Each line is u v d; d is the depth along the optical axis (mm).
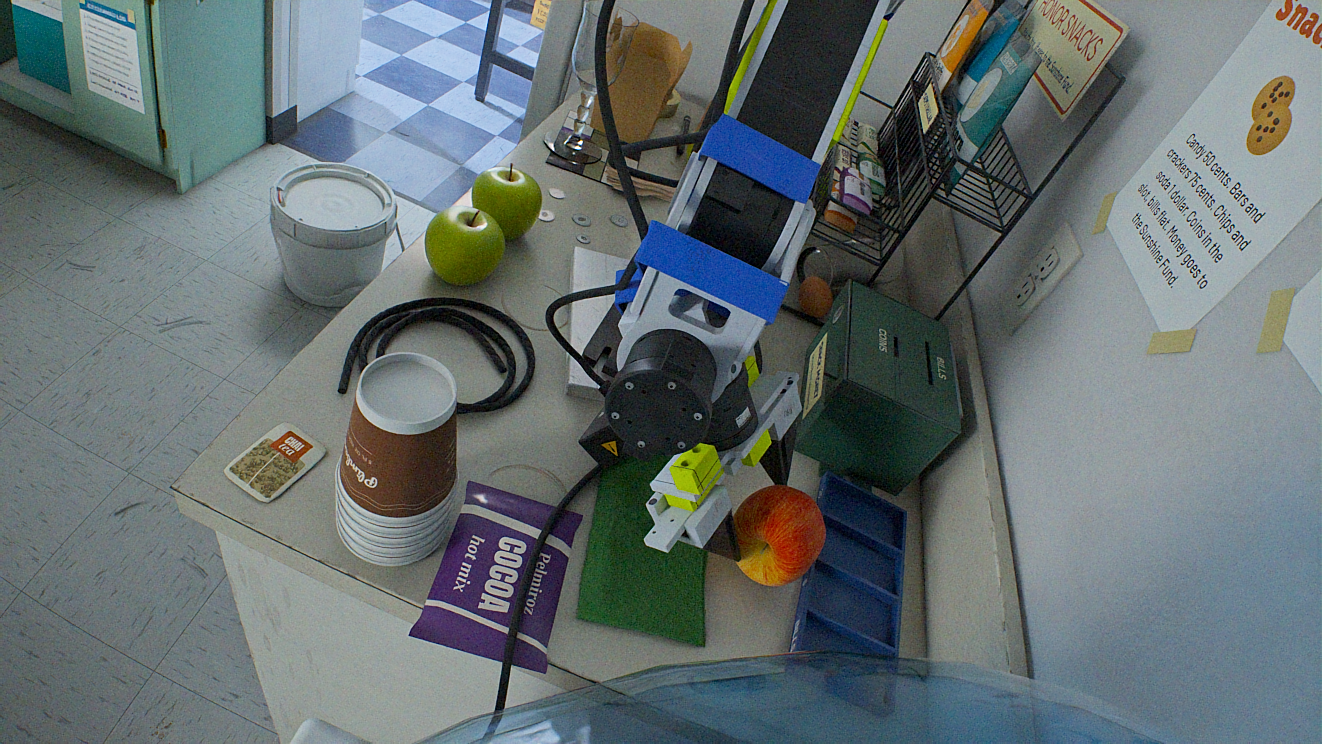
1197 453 411
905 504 689
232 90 1851
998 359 719
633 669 474
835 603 569
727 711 477
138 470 1287
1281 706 285
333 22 2182
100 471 1253
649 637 495
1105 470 491
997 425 667
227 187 1921
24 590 1053
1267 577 326
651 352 386
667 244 364
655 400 376
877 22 397
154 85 1589
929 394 642
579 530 535
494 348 634
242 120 1955
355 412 384
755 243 396
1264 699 296
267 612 559
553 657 460
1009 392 670
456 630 444
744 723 475
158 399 1406
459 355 613
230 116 1894
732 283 369
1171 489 421
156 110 1635
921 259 1006
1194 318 458
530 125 1378
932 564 625
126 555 1173
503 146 2599
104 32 1500
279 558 462
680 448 393
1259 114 457
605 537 532
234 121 1922
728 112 394
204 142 1834
